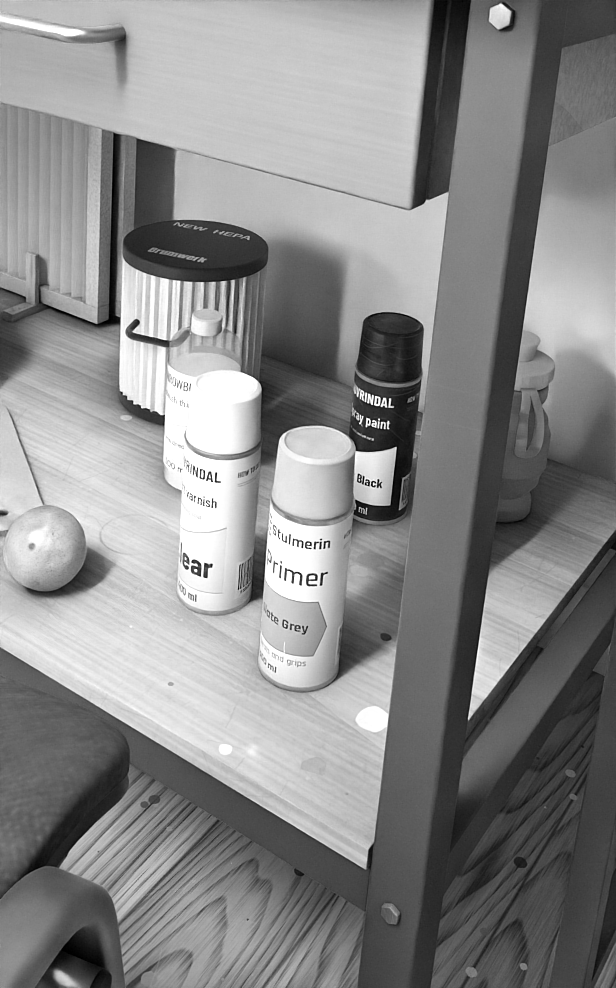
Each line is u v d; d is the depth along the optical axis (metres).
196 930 0.995
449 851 0.783
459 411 0.661
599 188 1.241
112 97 0.757
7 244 1.596
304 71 0.669
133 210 1.509
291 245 1.487
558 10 0.605
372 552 1.094
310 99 0.671
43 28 0.724
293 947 0.987
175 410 1.145
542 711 0.934
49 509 0.998
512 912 1.036
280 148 0.690
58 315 1.556
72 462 1.205
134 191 1.502
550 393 1.325
